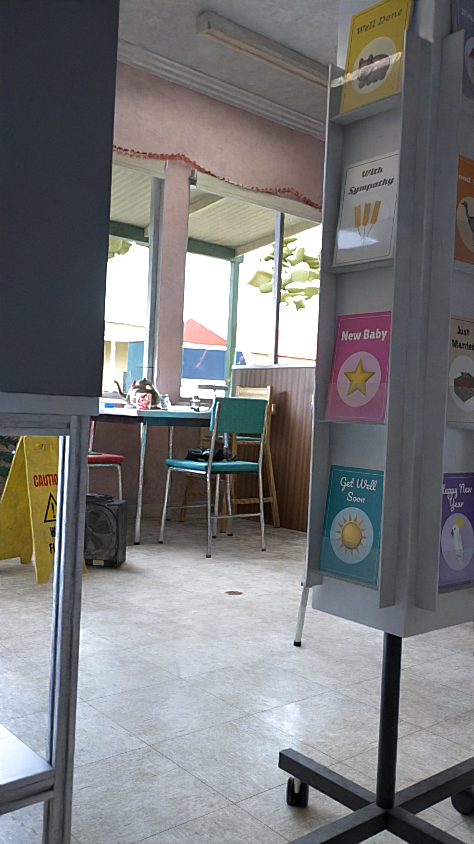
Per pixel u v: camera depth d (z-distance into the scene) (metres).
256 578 3.385
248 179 5.591
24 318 1.005
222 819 1.378
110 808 1.398
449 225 1.113
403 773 1.589
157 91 5.050
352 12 1.248
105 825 1.341
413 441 1.127
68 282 1.046
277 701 1.954
